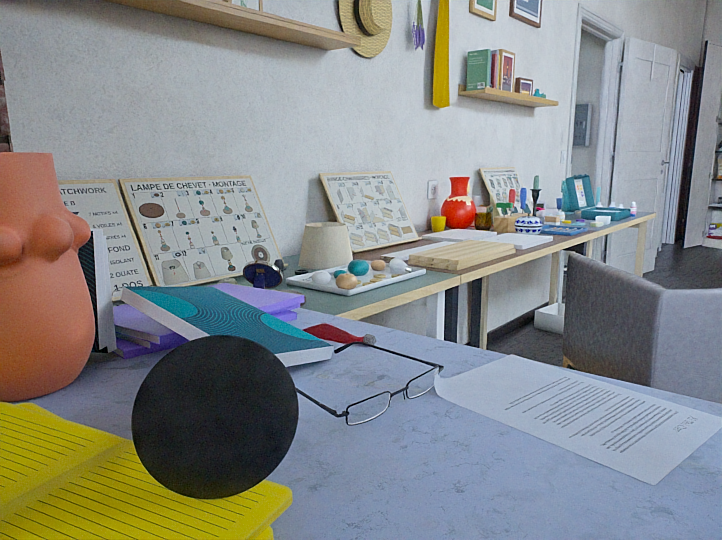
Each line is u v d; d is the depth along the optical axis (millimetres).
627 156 4906
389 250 2125
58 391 539
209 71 1701
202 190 1661
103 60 1457
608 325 1934
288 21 1723
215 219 1655
